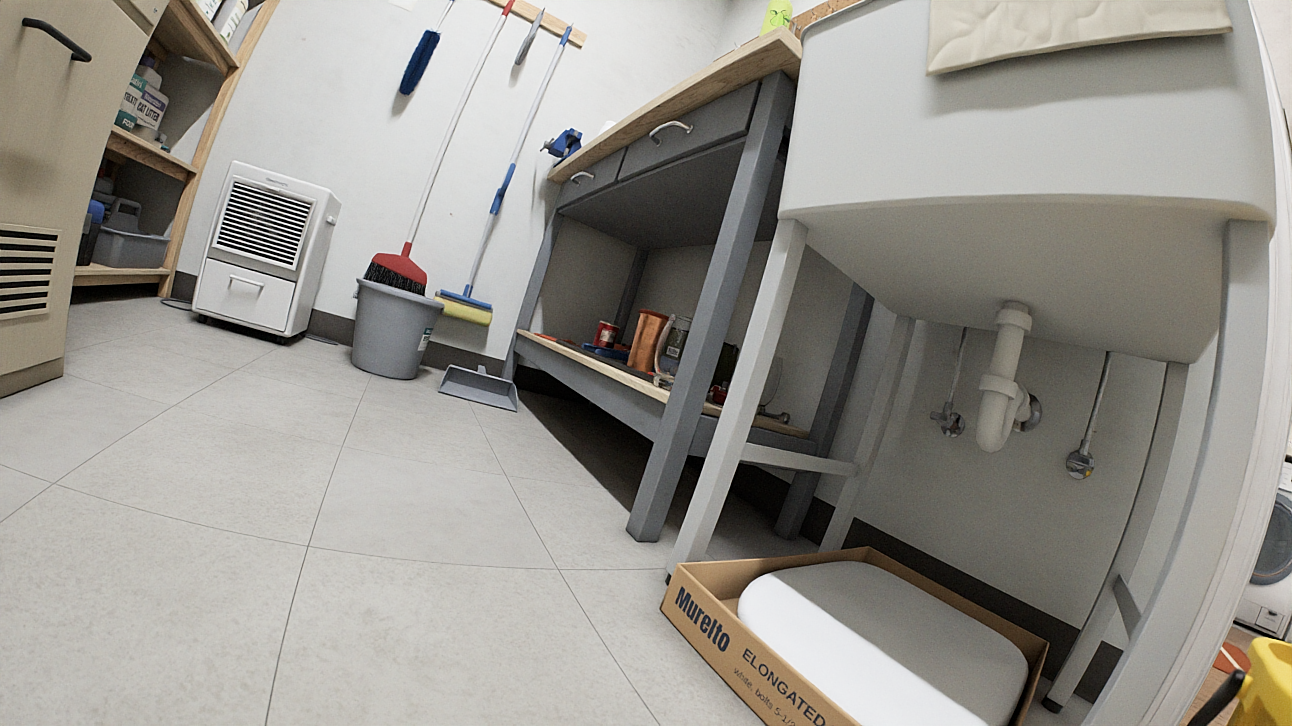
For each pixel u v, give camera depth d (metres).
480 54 1.377
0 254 0.179
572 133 1.438
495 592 0.424
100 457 0.275
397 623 0.319
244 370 0.737
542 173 1.619
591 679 0.339
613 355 1.287
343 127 1.211
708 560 0.682
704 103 0.818
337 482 0.507
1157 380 0.405
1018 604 0.522
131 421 0.365
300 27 1.021
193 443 0.409
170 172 0.830
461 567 0.445
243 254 0.916
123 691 0.121
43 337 0.280
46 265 0.261
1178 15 0.117
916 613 0.505
